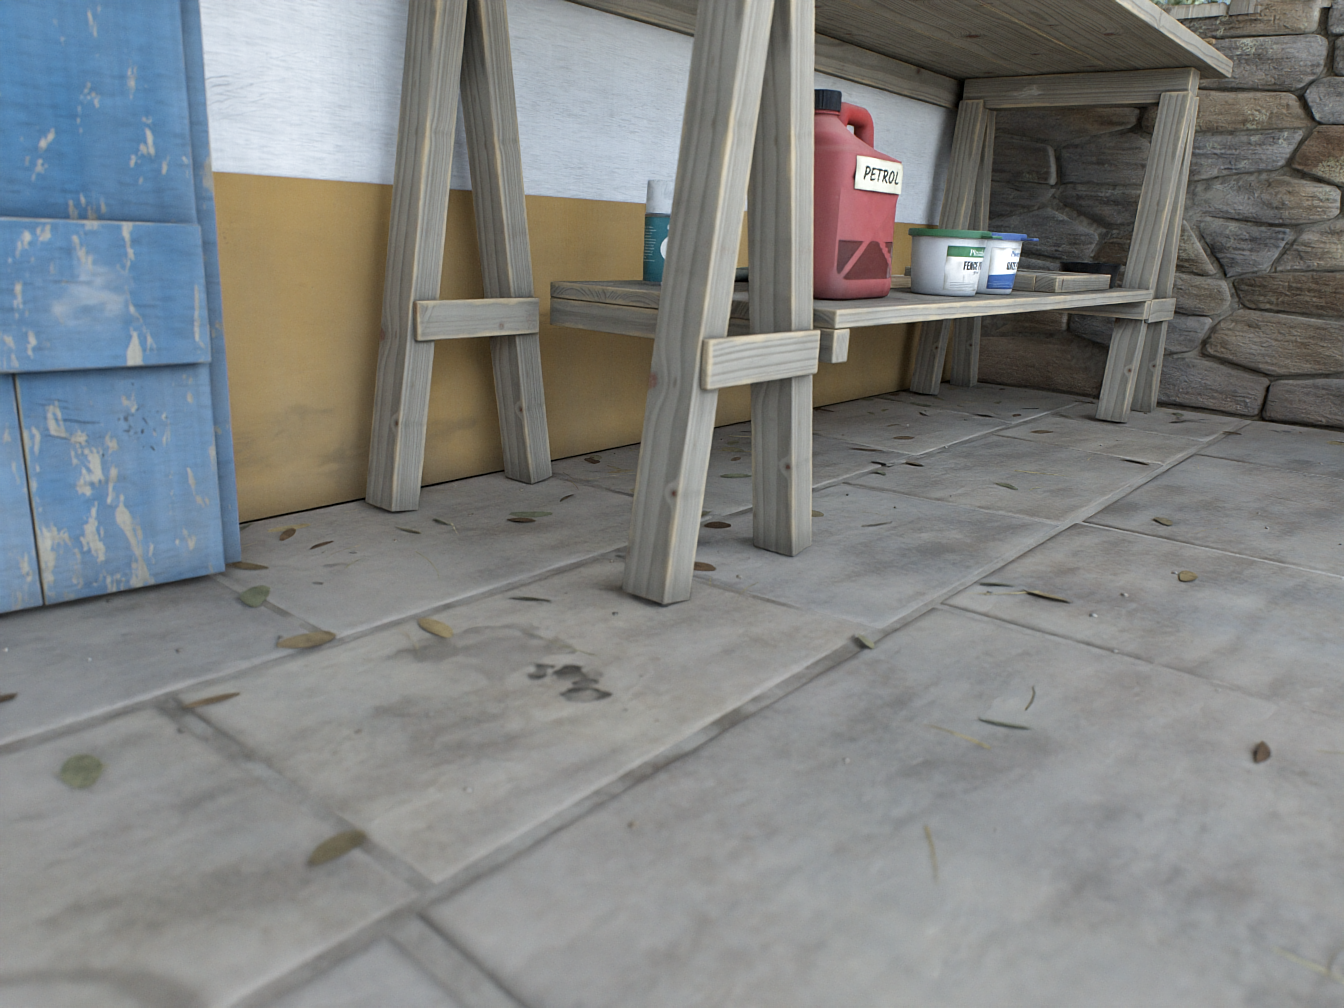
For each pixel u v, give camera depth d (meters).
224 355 1.023
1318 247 2.295
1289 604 1.151
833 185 1.273
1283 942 0.582
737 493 1.517
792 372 1.116
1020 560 1.264
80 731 0.750
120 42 0.881
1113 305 2.203
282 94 1.192
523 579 1.119
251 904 0.573
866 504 1.491
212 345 1.013
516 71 1.452
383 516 1.314
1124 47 1.975
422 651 0.915
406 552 1.179
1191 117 2.195
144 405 0.961
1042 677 0.923
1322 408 2.335
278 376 1.259
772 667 0.917
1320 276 2.301
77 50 0.861
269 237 1.213
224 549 1.069
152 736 0.748
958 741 0.797
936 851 0.653
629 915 0.578
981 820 0.690
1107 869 0.642
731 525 1.351
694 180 0.986
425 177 1.246
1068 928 0.585
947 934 0.575
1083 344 2.671
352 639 0.940
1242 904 0.614
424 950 0.547
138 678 0.837
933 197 2.550
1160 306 2.269
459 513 1.344
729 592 1.101
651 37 1.651
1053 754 0.784
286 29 1.180
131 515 0.976
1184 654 0.993
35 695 0.799
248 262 1.200
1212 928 0.591
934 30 1.902
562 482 1.531
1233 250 2.401
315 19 1.205
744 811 0.687
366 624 0.969
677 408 1.012
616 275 1.699
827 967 0.545
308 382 1.293
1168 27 1.842
